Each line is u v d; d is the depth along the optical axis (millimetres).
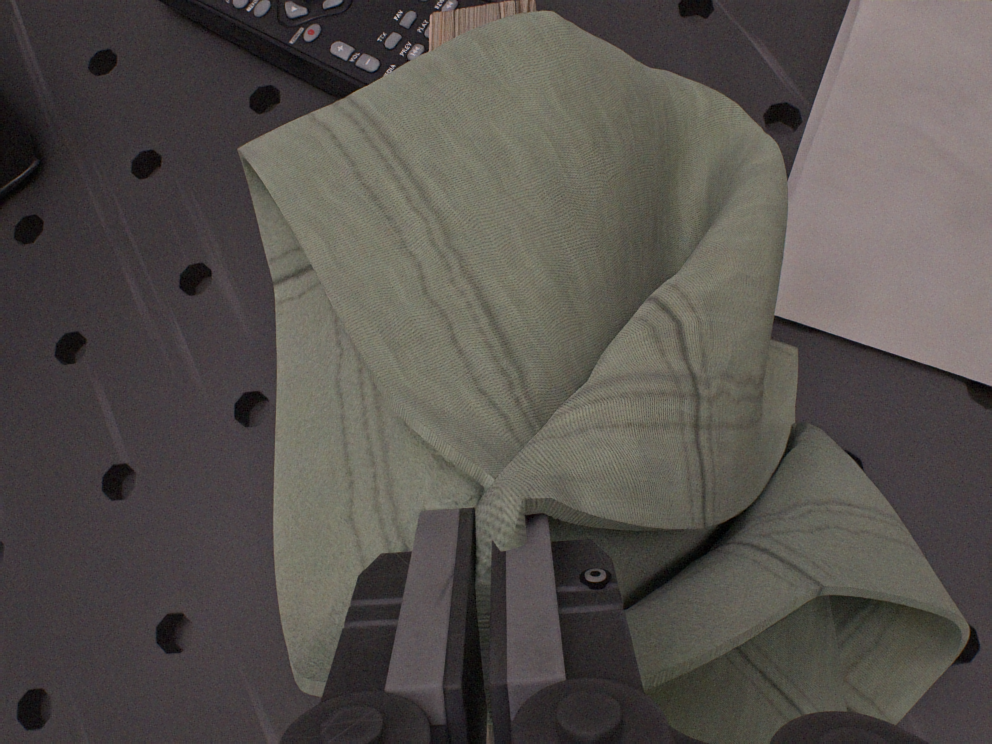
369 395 163
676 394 136
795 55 289
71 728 259
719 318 152
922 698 228
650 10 302
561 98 173
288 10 298
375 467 157
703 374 144
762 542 158
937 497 242
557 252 164
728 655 176
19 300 306
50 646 267
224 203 305
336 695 79
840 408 253
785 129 295
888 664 223
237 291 294
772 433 214
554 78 173
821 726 63
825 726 63
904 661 221
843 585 150
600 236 175
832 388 255
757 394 169
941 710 226
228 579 265
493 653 77
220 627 261
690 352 144
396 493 154
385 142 166
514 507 95
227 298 294
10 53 341
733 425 152
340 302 152
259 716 252
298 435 169
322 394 170
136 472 280
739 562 150
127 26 336
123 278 302
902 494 243
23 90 334
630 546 156
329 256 156
